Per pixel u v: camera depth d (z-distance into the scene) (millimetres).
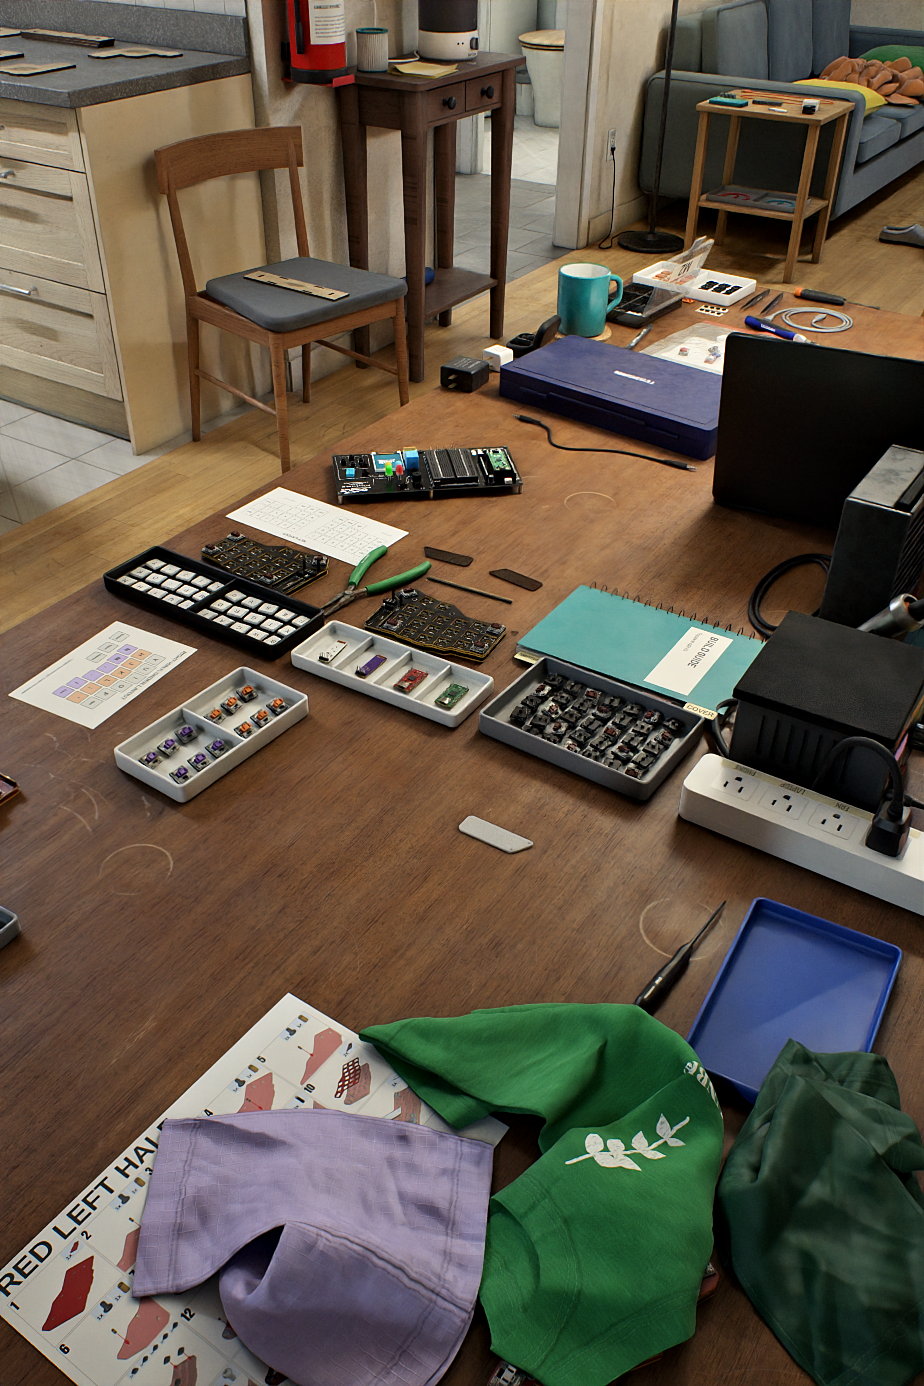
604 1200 673
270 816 979
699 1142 719
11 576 2747
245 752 1032
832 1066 772
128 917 888
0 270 3196
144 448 3284
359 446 1561
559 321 1816
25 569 2774
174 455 3278
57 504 3038
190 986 836
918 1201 707
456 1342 636
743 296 2060
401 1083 773
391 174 3713
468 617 1209
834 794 977
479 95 3487
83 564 2795
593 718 1081
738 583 1288
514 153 6318
